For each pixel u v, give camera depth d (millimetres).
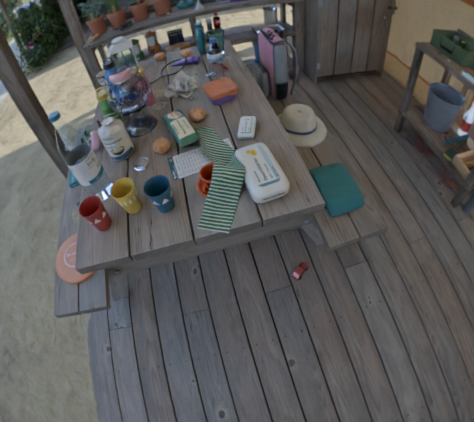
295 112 1318
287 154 894
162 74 1293
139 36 3704
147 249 746
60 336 1325
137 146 991
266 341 1268
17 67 1000
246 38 2043
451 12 1409
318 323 1291
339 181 1132
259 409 1082
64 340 1311
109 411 1088
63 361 1240
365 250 1480
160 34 3611
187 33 3475
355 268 1430
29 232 1773
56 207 1880
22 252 1674
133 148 968
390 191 1682
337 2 1789
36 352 1262
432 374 1046
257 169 794
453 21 1428
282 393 1117
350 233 1050
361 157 1863
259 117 1012
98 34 1711
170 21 1738
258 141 939
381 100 2227
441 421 895
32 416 1033
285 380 1151
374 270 1408
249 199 808
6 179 2175
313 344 1251
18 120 2816
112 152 913
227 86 1069
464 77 1166
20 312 1412
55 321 1377
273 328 1302
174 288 1463
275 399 1104
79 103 2722
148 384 1175
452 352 1084
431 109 1610
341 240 1038
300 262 1485
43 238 1730
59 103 2823
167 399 1130
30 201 1957
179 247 766
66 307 966
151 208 823
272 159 812
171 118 978
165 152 954
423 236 1480
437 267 1361
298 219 1175
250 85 1144
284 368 1185
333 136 1999
